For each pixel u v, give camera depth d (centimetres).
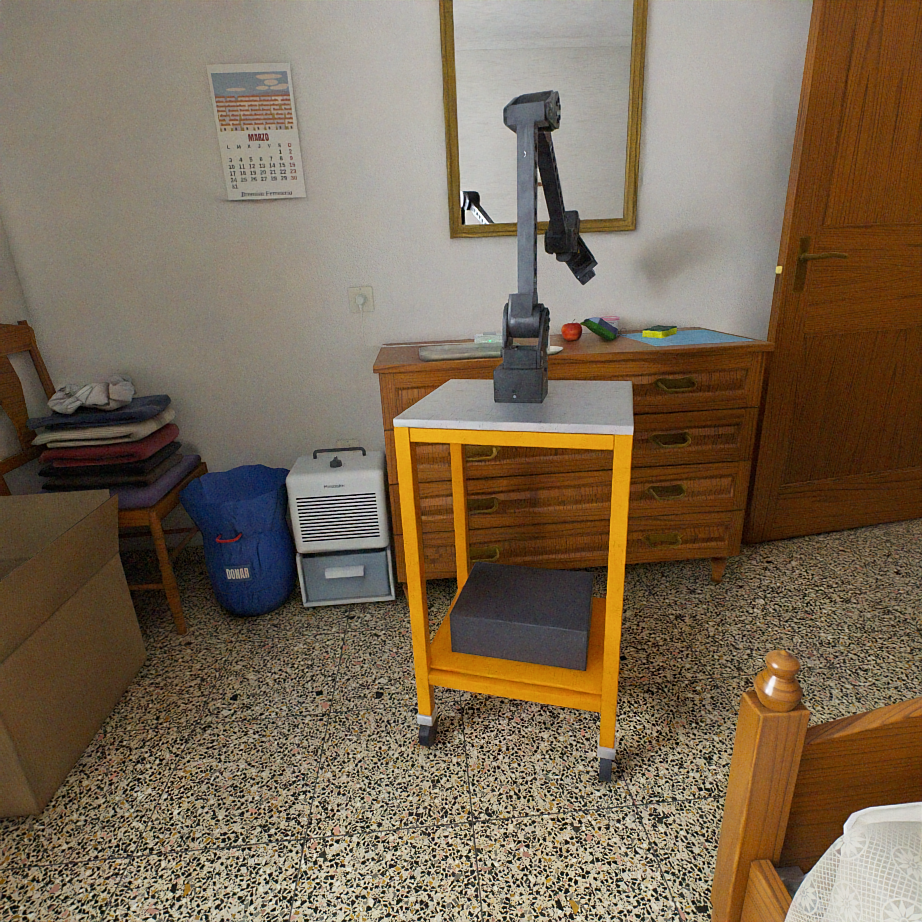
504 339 111.8
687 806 112.7
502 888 99.5
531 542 174.5
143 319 187.0
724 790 115.7
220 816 115.2
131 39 161.7
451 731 133.6
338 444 205.5
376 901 98.4
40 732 118.7
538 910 95.9
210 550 173.3
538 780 119.9
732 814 69.7
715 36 172.3
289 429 203.0
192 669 158.8
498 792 117.6
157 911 98.4
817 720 131.8
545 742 129.3
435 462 163.6
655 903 96.1
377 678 152.0
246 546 171.2
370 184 178.7
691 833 107.5
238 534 168.8
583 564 177.8
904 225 182.2
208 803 118.2
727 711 135.6
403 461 106.4
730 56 174.4
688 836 106.9
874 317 190.6
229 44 163.8
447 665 123.0
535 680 117.4
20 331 174.5
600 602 142.9
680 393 162.2
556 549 175.5
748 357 159.4
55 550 122.0
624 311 197.9
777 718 62.4
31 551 151.1
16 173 170.5
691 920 93.4
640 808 112.8
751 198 188.6
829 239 177.8
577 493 169.7
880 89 166.8
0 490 156.9
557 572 138.3
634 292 196.0
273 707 143.5
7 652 110.7
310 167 175.9
